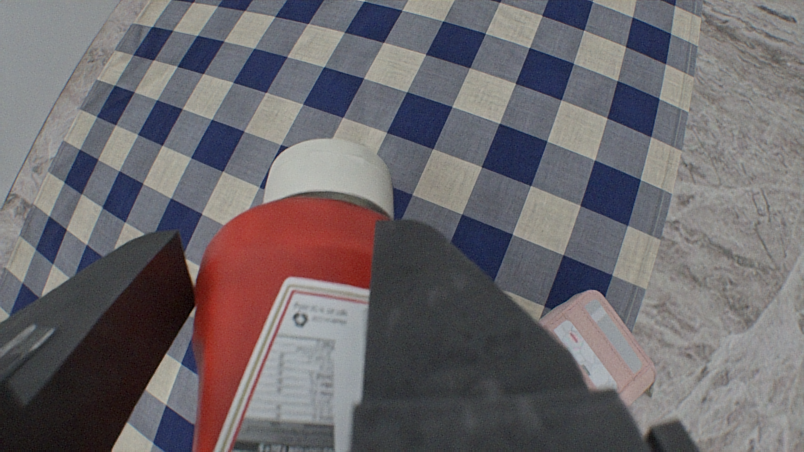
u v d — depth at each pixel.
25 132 0.367
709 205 0.287
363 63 0.343
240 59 0.361
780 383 0.250
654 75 0.314
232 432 0.090
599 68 0.320
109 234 0.338
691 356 0.265
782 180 0.282
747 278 0.271
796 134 0.289
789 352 0.253
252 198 0.327
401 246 0.105
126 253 0.106
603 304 0.256
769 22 0.315
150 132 0.356
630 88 0.313
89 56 0.398
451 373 0.065
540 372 0.064
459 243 0.302
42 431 0.057
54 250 0.344
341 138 0.330
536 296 0.287
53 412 0.060
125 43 0.391
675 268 0.280
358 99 0.336
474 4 0.346
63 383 0.064
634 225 0.290
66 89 0.392
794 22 0.312
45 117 0.384
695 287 0.275
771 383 0.251
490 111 0.321
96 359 0.075
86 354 0.072
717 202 0.286
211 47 0.369
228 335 0.102
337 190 0.138
